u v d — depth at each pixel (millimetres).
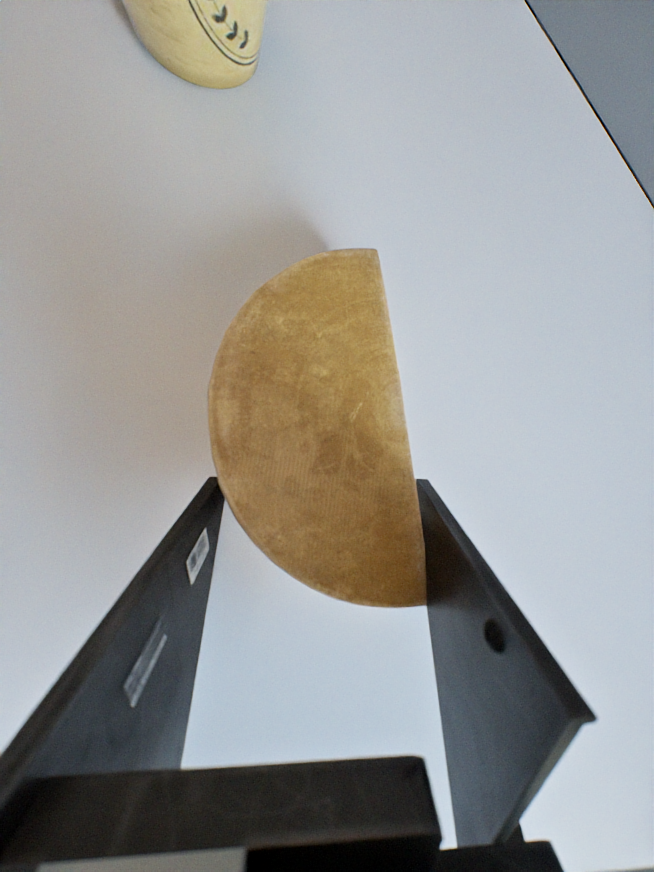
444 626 82
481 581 65
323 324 102
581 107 213
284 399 94
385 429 101
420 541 99
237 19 112
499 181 178
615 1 185
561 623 147
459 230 163
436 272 154
